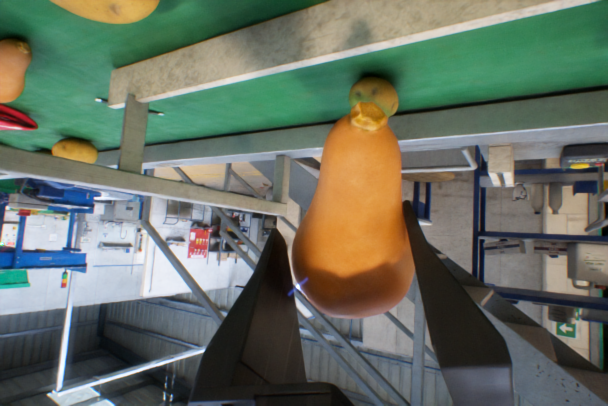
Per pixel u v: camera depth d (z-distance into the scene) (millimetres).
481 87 484
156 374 11440
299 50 334
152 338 11997
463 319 119
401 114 620
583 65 412
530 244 3911
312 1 332
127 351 12253
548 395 1390
